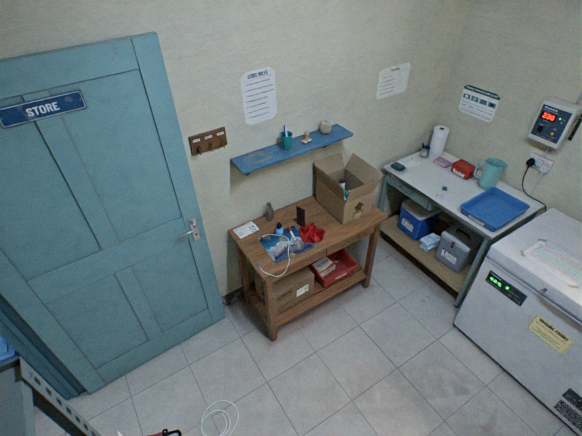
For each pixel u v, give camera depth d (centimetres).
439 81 279.8
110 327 221.0
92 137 156.6
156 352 257.6
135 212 188.5
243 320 282.3
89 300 201.3
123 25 150.1
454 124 294.9
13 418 50.9
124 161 170.5
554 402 219.6
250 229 245.1
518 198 259.9
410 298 293.9
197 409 233.4
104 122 156.2
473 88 269.7
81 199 167.6
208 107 190.2
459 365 251.0
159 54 153.6
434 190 269.4
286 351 261.9
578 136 223.7
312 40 201.1
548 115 224.0
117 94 153.2
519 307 216.2
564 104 216.8
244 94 197.0
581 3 199.1
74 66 138.5
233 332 274.6
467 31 258.0
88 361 224.5
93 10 142.1
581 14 200.8
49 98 139.1
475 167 276.9
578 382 201.4
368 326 275.6
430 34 246.8
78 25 142.2
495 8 236.9
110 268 197.1
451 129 299.0
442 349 260.2
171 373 251.7
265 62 193.3
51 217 164.8
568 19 206.5
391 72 246.8
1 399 52.9
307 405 233.5
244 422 226.8
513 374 239.7
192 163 203.7
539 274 199.9
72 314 199.8
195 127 192.5
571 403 209.7
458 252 279.4
